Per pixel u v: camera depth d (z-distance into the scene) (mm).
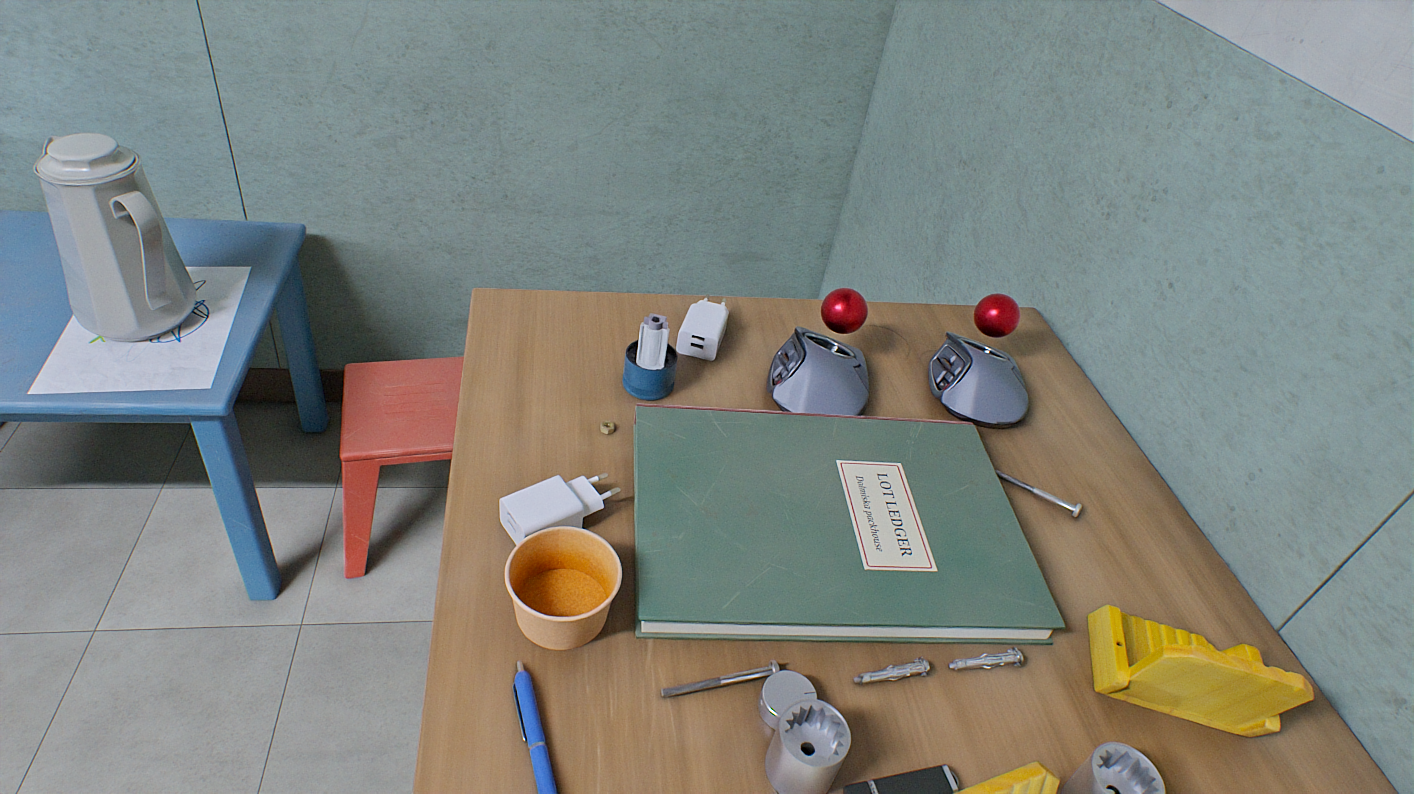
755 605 572
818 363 758
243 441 1644
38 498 1479
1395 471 561
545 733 509
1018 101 1021
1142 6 809
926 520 654
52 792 1121
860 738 532
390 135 1419
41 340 1147
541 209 1544
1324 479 612
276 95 1353
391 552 1489
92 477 1529
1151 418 789
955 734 542
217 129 1375
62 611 1321
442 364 1486
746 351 833
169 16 1259
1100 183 868
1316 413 620
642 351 751
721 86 1439
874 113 1468
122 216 1064
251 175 1432
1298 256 637
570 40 1358
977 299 1112
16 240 1313
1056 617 596
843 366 774
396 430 1348
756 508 641
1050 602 606
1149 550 692
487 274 1617
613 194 1543
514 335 805
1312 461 622
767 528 627
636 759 504
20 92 1301
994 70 1077
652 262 1647
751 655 569
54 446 1573
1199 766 546
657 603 563
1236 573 688
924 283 1267
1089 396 849
